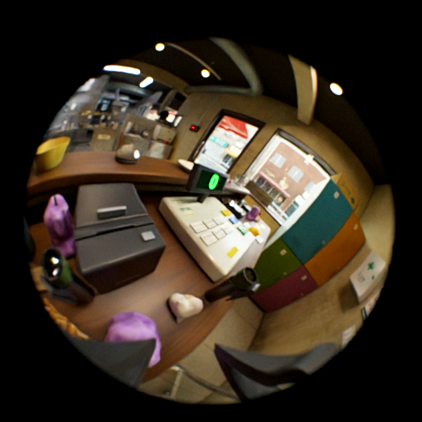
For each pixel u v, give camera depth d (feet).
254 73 1.411
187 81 4.269
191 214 1.217
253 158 4.776
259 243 2.115
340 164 2.228
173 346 0.383
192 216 1.203
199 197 1.491
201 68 2.247
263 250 3.857
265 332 2.708
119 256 0.361
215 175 1.337
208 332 0.566
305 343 0.910
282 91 2.016
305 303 2.510
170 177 1.123
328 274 2.279
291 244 3.185
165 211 1.160
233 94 4.134
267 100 3.263
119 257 0.358
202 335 0.530
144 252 0.453
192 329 0.544
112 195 0.542
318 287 2.548
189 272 0.922
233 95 4.166
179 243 1.105
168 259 0.905
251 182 5.602
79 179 0.410
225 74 2.507
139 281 0.628
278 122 3.506
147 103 6.823
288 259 3.280
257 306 4.279
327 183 2.140
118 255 0.360
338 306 0.999
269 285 3.770
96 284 0.294
